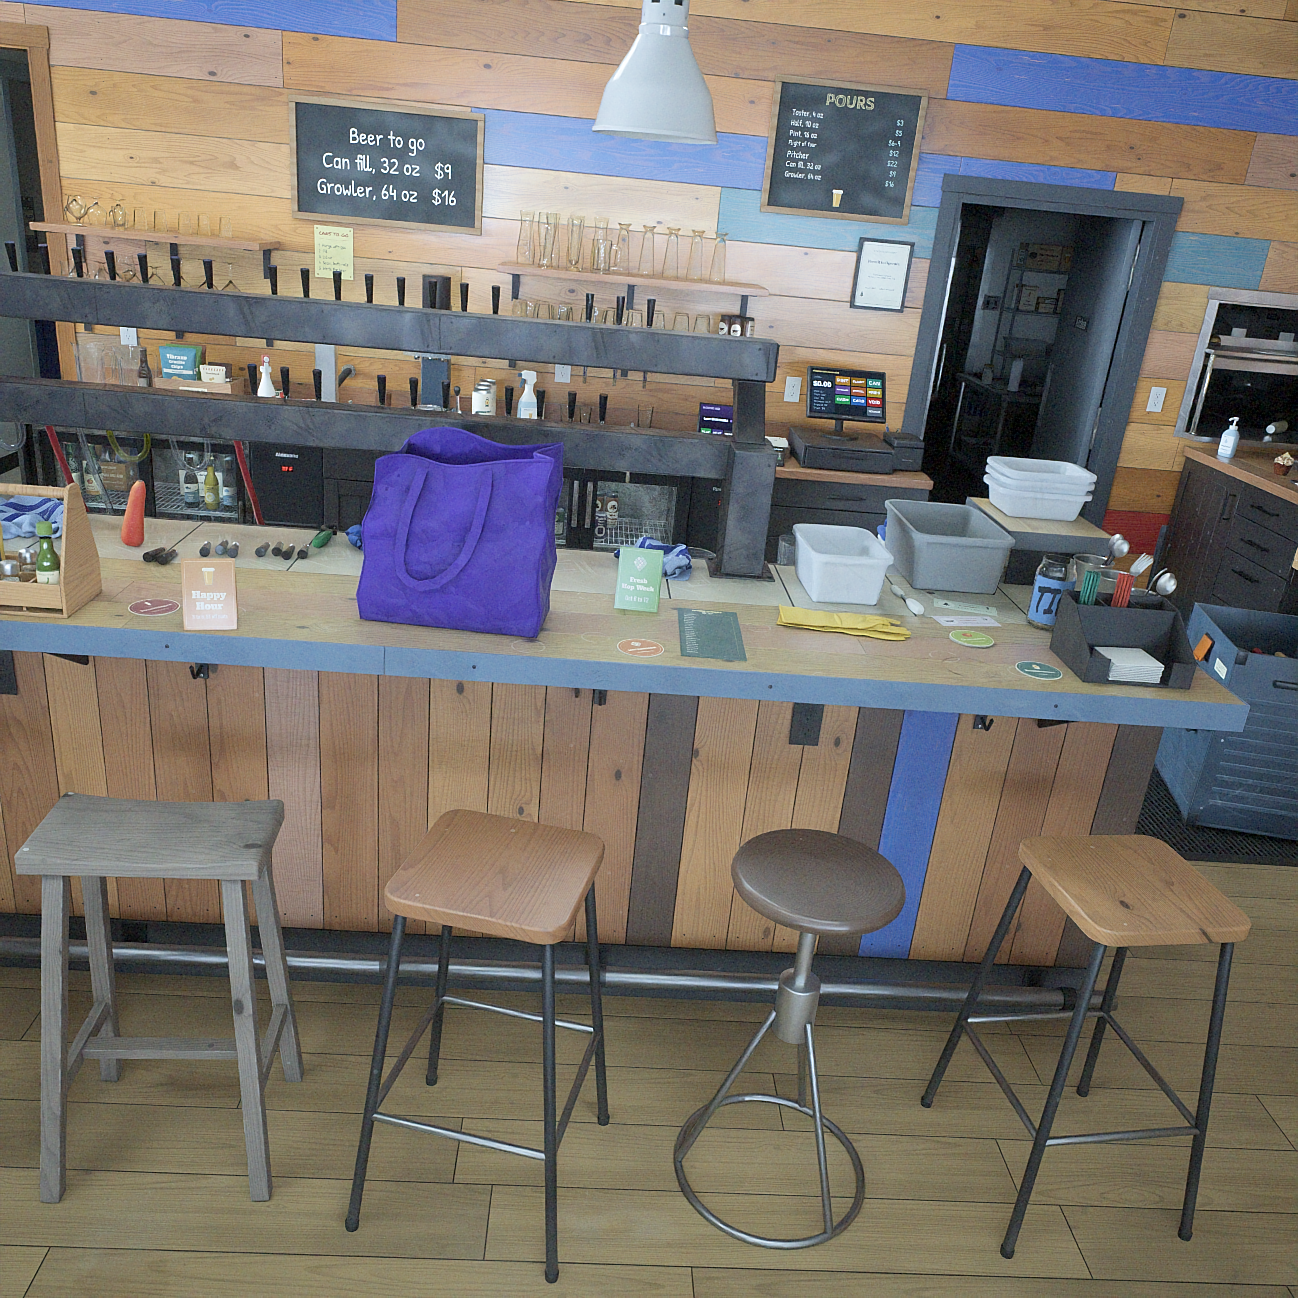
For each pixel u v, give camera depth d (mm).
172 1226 2174
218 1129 2403
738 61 4826
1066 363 6059
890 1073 2746
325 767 2647
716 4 4742
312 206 4956
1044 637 2670
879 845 2787
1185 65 4895
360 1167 2152
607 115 2360
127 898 2761
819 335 5267
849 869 2180
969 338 10356
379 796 2681
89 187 4914
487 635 2360
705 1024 2852
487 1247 2193
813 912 2029
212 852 2054
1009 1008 2985
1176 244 5175
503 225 5036
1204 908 2157
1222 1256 2329
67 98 4782
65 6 4655
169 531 2829
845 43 4815
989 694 2341
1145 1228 2378
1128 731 2691
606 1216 2285
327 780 2660
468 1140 2089
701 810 2729
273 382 5235
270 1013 2748
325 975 2864
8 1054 2548
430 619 2365
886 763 2701
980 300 10211
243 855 2041
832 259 5143
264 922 2312
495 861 2089
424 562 2310
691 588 2776
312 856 2737
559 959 2872
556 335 2894
